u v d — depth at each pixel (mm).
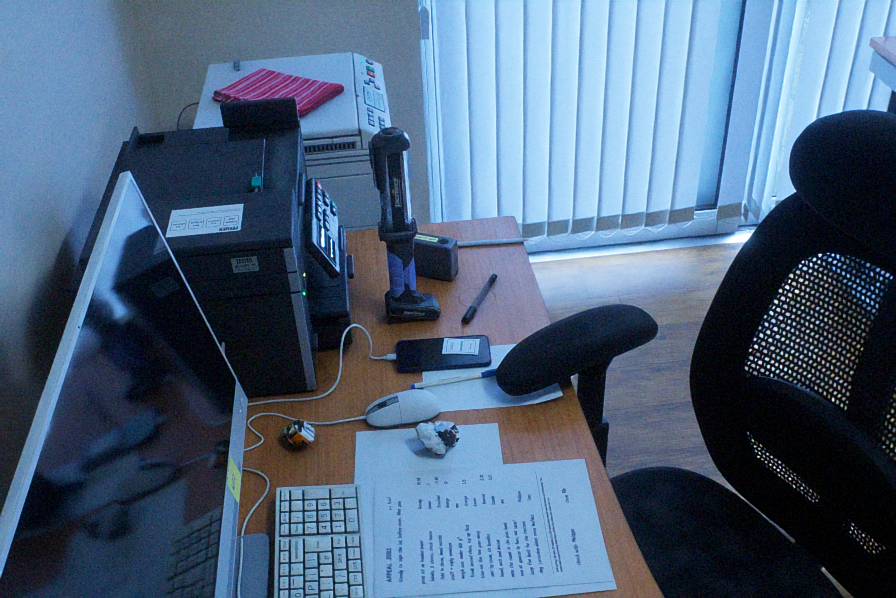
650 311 2795
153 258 1127
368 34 2424
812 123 1219
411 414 1382
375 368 1502
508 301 1635
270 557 1204
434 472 1311
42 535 717
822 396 1400
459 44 2545
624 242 3077
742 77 2695
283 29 2390
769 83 2679
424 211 2755
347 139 1847
